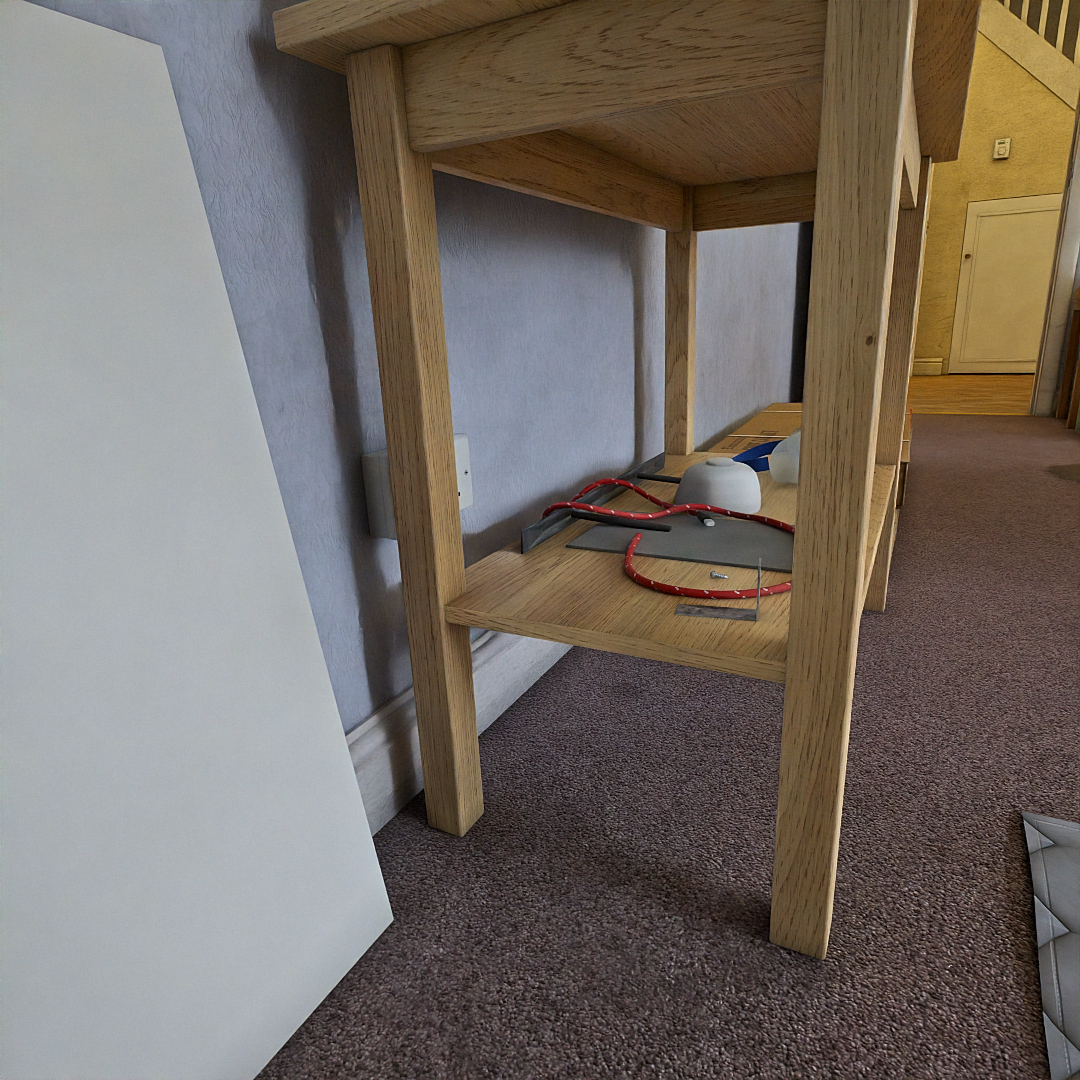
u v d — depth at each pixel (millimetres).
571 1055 523
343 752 605
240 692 520
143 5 479
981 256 4930
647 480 1144
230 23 537
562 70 497
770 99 727
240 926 512
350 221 665
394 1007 566
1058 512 1782
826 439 473
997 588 1331
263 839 532
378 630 759
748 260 2055
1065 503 1856
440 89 542
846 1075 501
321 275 640
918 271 1085
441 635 680
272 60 573
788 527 831
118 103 461
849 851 706
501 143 707
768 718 942
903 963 584
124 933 441
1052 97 4533
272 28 570
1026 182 4708
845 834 729
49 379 418
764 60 441
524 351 974
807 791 551
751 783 814
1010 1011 541
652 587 686
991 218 4846
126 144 465
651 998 564
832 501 483
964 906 636
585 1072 511
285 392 618
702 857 707
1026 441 2679
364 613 737
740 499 922
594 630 606
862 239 432
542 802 798
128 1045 440
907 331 1114
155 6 486
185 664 484
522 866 706
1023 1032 525
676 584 700
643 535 848
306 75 604
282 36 536
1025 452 2489
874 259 432
